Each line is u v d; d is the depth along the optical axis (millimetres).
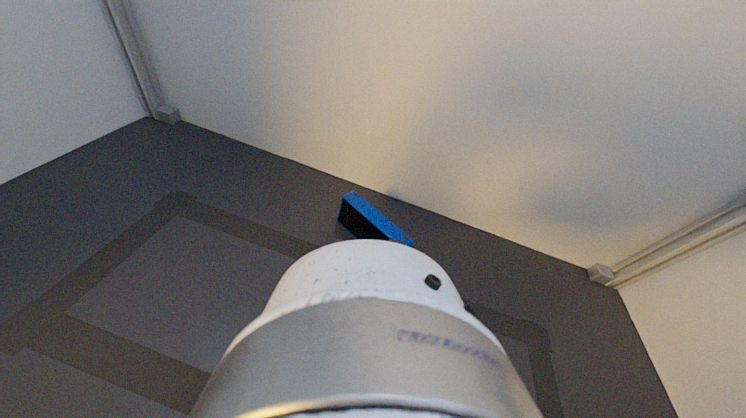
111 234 350
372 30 346
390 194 534
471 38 324
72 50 381
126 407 244
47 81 367
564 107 348
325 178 528
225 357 53
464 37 325
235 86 458
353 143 474
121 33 413
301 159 533
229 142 532
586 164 391
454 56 342
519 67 331
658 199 398
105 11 395
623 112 334
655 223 425
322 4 341
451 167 455
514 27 306
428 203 524
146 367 267
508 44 318
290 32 375
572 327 426
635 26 279
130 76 467
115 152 445
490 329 388
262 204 445
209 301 323
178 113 528
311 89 425
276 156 538
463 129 404
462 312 56
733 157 335
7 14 312
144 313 298
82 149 433
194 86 481
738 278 357
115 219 365
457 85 364
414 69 365
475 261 473
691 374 368
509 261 493
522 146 398
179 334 293
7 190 356
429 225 508
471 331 50
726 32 264
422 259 96
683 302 406
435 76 364
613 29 285
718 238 384
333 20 350
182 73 469
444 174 468
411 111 406
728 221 366
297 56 395
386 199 529
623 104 329
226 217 410
